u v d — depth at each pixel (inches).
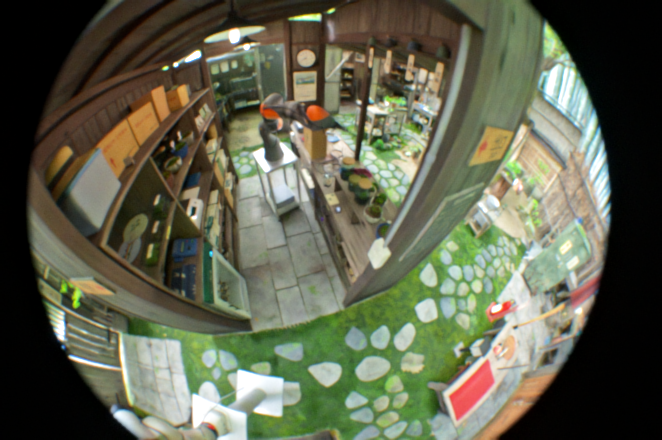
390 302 63.33
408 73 27.56
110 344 22.89
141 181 24.98
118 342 29.11
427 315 57.50
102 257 9.05
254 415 30.20
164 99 34.76
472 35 4.72
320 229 87.57
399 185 109.70
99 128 16.00
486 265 68.45
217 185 69.91
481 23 3.28
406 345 50.25
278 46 88.88
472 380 22.74
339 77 155.38
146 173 24.56
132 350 32.16
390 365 45.58
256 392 34.61
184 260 38.03
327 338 55.00
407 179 114.38
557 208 48.77
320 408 34.93
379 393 37.81
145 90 32.86
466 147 11.50
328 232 71.69
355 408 34.21
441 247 79.30
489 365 23.91
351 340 54.14
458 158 12.27
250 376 41.88
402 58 43.01
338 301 65.13
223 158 87.76
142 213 29.39
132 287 12.94
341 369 46.34
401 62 53.07
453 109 9.59
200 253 39.94
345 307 60.96
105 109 16.53
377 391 38.54
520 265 62.56
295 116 43.50
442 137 11.39
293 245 82.12
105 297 11.69
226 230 69.67
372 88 173.29
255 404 27.56
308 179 96.63
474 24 3.59
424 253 37.26
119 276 11.16
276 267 74.61
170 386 28.60
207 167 62.01
